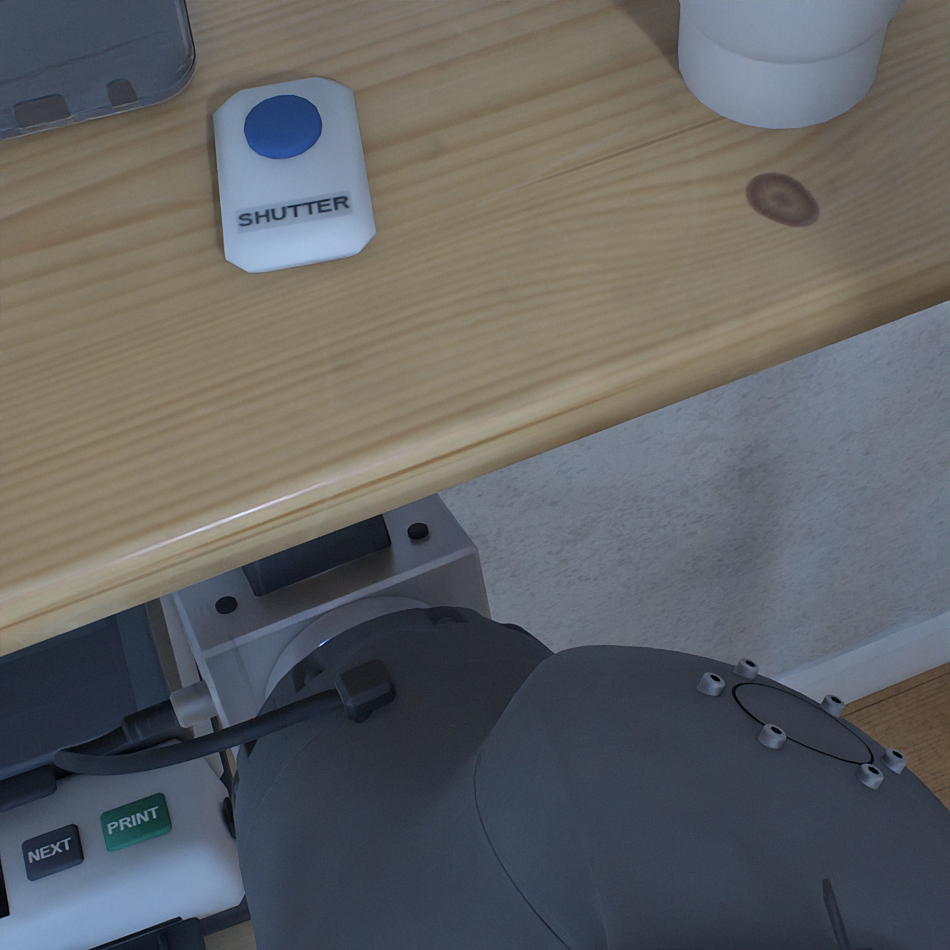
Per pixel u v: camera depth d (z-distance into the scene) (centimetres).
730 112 32.7
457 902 24.8
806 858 21.6
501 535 99.3
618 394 30.0
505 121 33.3
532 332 30.2
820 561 126.7
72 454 29.4
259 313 31.0
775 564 123.3
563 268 31.0
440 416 29.2
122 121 34.2
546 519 99.9
